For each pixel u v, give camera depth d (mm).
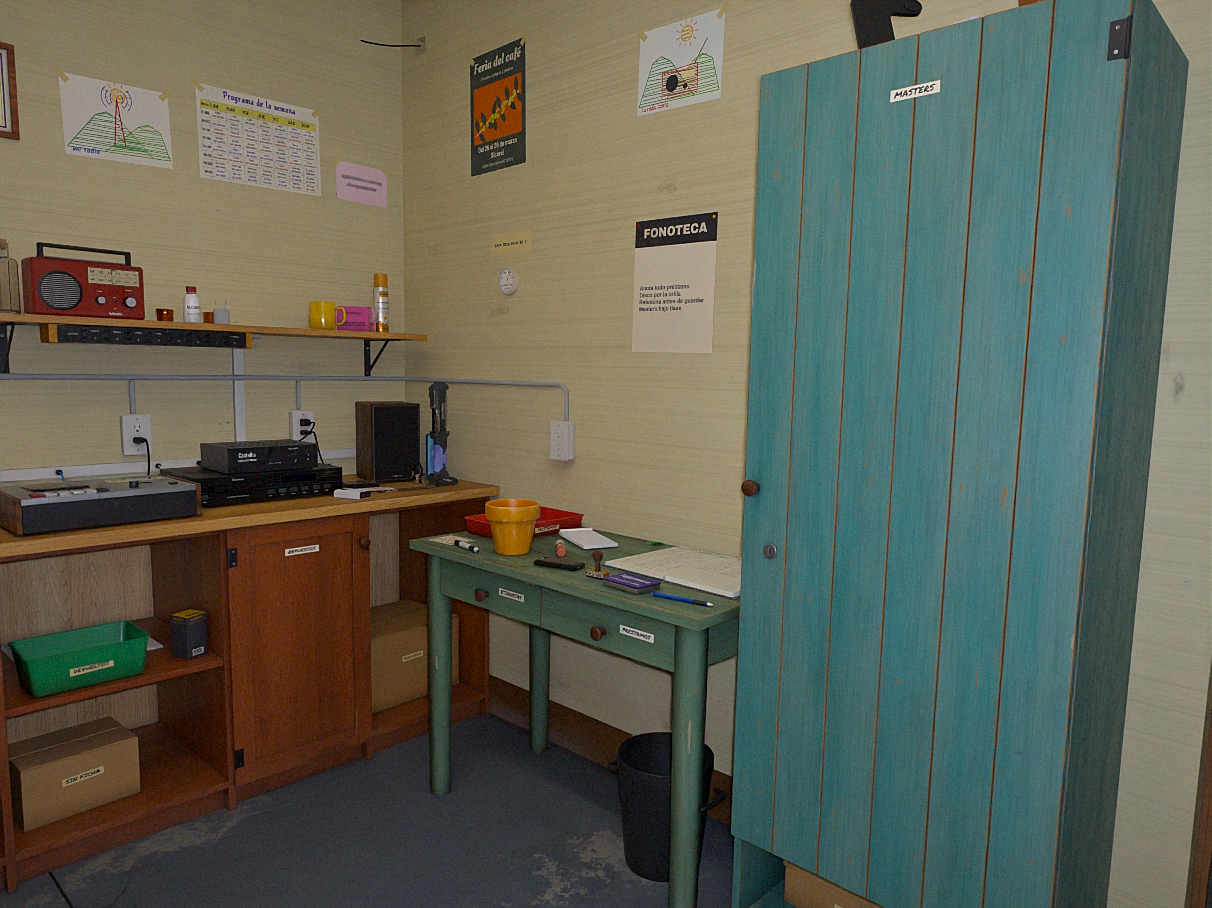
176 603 2416
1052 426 1229
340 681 2445
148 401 2500
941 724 1377
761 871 1777
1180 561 1484
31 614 2325
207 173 2560
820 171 1455
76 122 2298
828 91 1434
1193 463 1461
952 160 1300
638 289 2312
